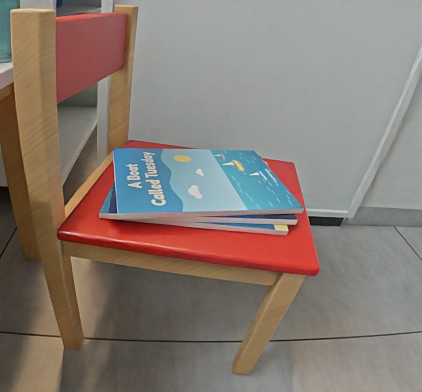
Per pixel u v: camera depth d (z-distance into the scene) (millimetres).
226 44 627
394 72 678
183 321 610
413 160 828
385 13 602
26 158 314
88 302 618
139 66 640
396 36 631
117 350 538
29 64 260
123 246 363
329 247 857
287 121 734
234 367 515
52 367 491
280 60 652
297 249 385
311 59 654
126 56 483
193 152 516
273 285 400
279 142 763
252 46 632
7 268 658
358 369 552
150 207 378
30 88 272
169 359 537
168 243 368
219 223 397
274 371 538
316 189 851
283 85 684
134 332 575
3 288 612
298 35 623
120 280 678
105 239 362
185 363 534
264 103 705
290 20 605
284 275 376
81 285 652
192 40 618
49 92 285
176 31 605
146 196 396
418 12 601
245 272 386
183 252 362
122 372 504
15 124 511
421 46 643
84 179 996
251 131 742
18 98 278
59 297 439
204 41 620
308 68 665
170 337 576
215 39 619
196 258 364
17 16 237
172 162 479
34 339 530
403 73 680
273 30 615
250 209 399
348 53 649
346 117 736
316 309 671
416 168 844
